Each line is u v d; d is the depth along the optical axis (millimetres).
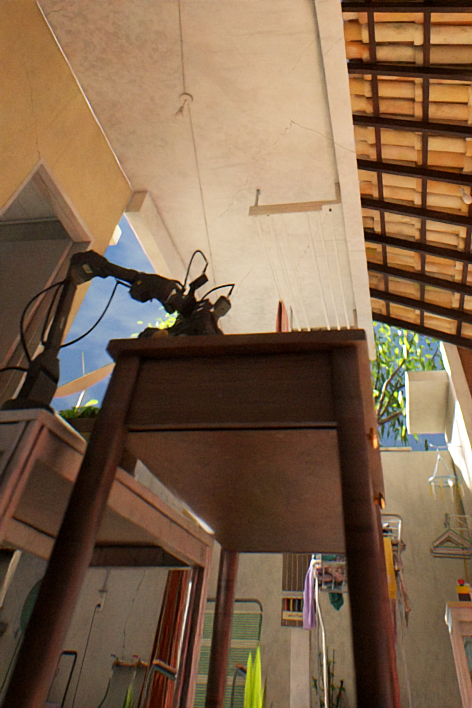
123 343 851
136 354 850
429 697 3404
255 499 969
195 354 841
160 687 2904
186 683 932
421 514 4287
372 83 3038
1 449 670
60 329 1072
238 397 770
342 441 681
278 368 801
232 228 3741
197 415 755
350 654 3636
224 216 3658
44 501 949
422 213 3499
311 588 2402
